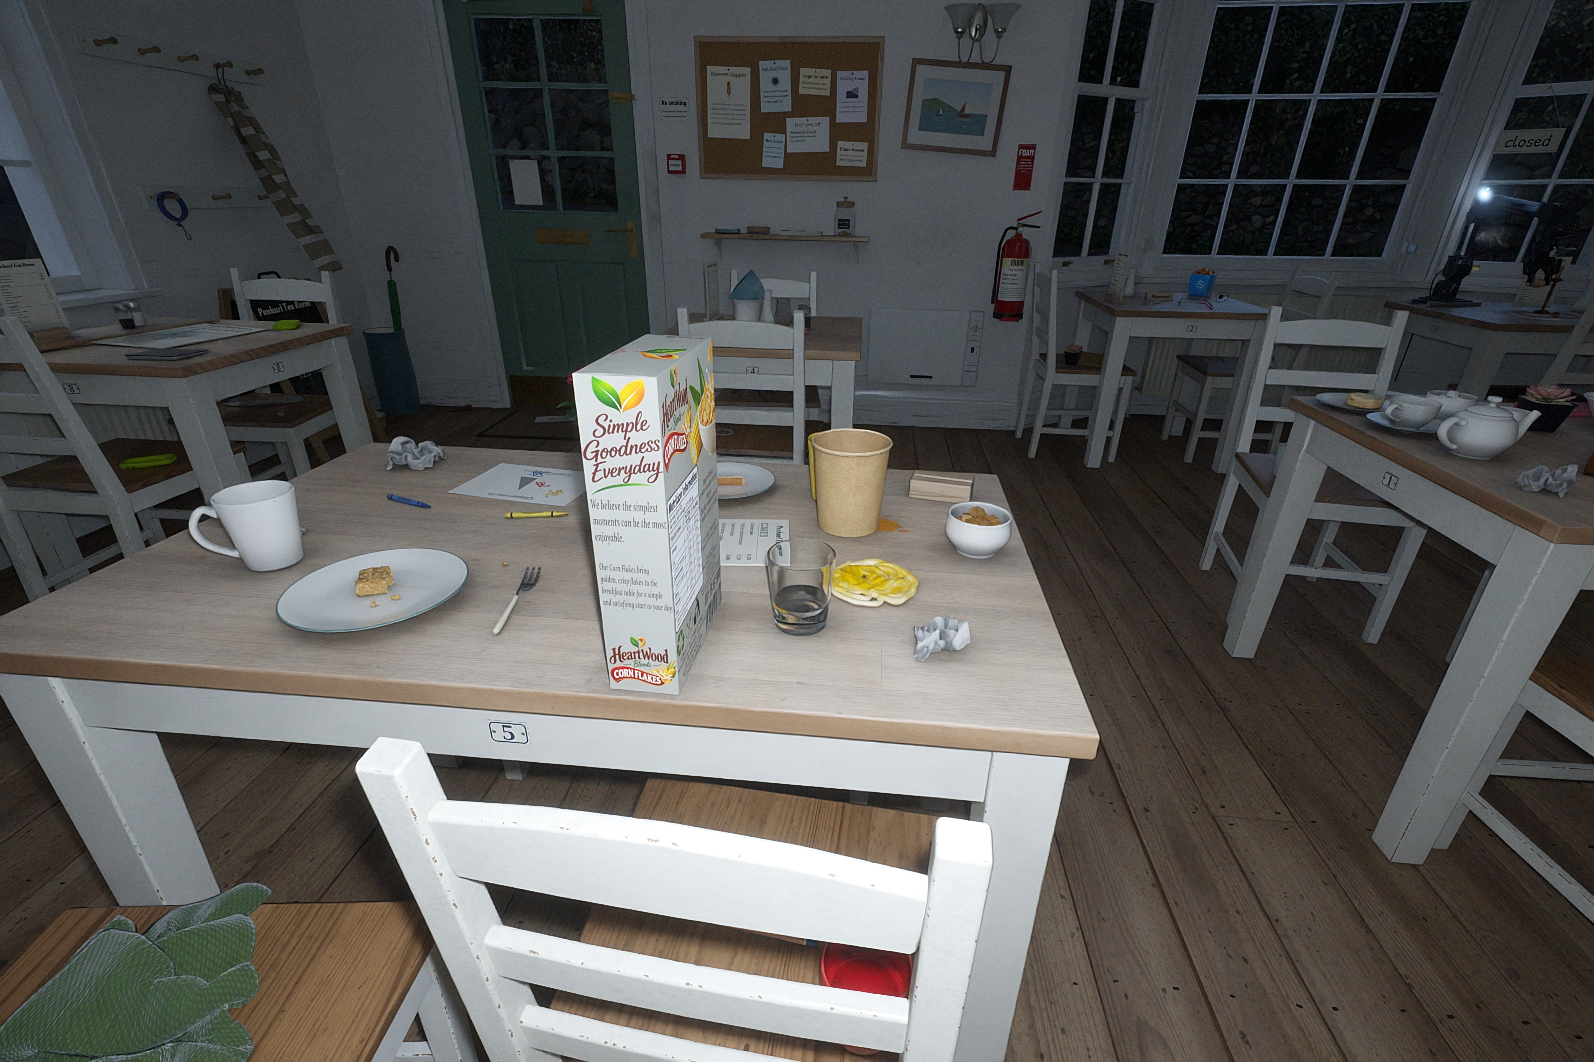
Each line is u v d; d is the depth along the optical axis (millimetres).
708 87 3518
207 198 3115
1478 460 1407
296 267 3623
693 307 3981
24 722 837
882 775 752
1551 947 1313
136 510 1980
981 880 375
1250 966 1263
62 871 1405
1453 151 3733
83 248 2771
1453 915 1366
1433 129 3748
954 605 883
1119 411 3510
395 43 3580
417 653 776
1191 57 3664
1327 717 1869
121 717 829
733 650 789
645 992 511
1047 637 823
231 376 2107
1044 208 3620
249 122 3233
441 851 465
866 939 431
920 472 1211
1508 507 1218
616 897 452
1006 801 740
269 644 787
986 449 3778
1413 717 1877
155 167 2913
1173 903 1371
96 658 763
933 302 3854
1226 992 1222
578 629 822
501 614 848
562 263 3950
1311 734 1811
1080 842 1493
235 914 795
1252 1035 1162
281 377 2286
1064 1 3263
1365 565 2646
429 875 470
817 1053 698
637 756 776
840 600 890
